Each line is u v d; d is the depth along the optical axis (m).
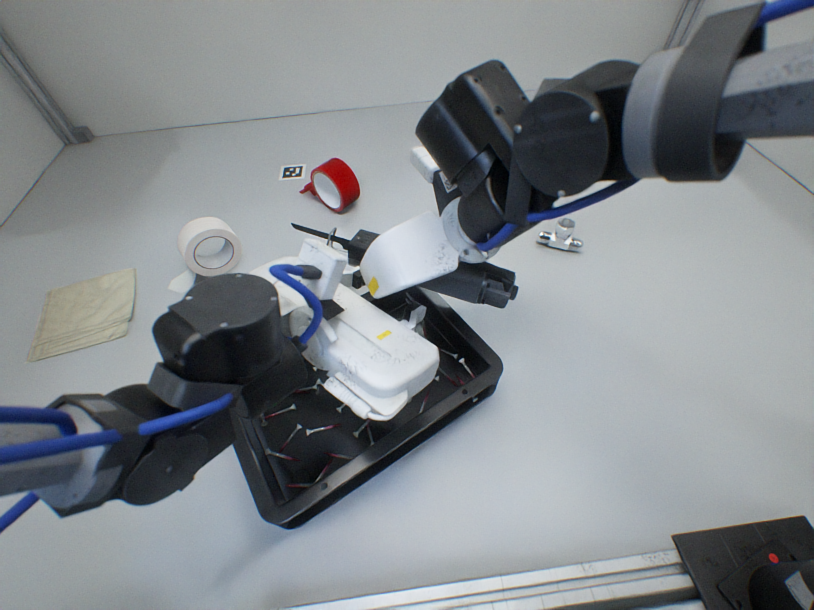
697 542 0.344
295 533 0.395
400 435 0.395
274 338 0.257
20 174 0.790
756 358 0.491
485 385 0.424
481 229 0.290
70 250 0.684
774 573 0.303
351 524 0.398
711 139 0.153
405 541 0.386
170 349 0.220
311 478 0.413
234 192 0.767
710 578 0.328
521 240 0.644
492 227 0.280
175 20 0.781
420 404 0.459
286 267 0.256
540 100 0.194
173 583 0.374
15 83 0.805
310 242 0.290
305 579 0.371
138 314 0.585
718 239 0.623
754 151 0.768
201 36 0.807
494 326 0.540
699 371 0.484
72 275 0.644
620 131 0.182
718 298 0.551
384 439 0.393
